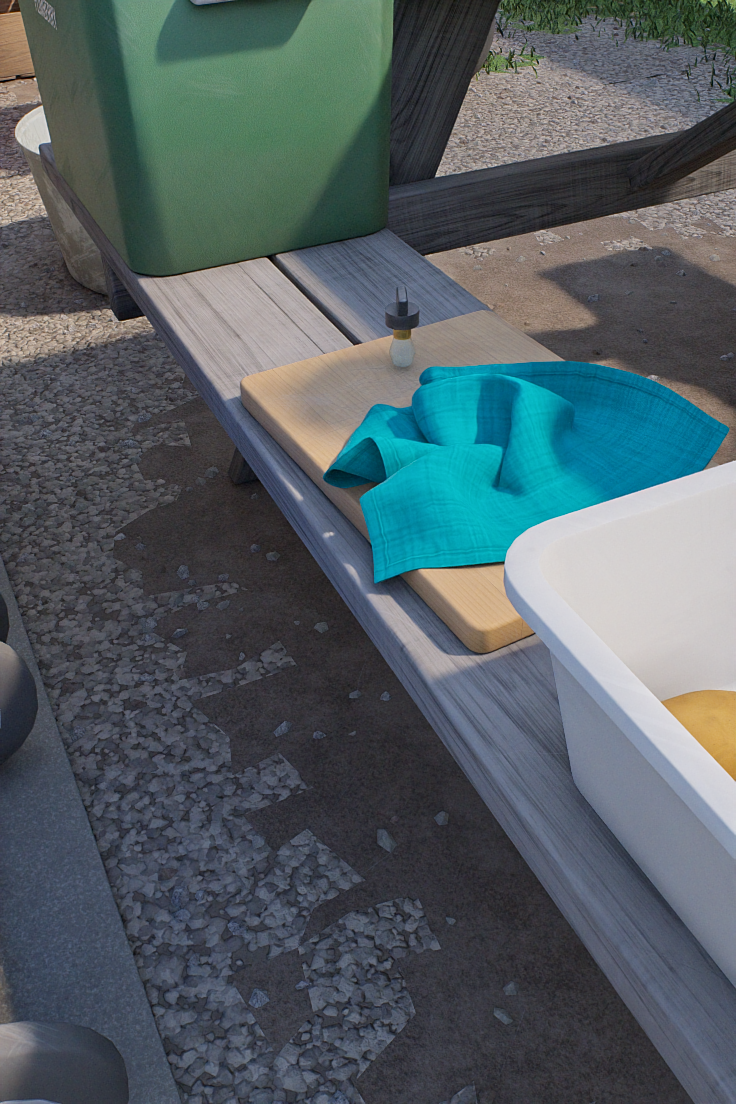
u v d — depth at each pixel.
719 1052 0.472
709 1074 0.468
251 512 1.528
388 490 0.726
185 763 1.173
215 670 1.280
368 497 0.729
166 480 1.596
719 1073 0.465
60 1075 0.740
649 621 0.581
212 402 0.953
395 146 1.380
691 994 0.493
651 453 0.794
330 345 0.987
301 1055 0.918
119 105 1.000
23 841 1.085
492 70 3.248
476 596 0.677
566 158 1.471
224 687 1.261
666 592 0.577
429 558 0.702
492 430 0.793
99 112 1.021
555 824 0.568
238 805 1.123
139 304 1.126
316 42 1.034
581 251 2.199
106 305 2.051
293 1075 0.906
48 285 2.126
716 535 0.574
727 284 2.067
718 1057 0.470
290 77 1.043
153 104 1.003
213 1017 0.947
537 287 2.077
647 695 0.446
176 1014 0.948
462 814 1.109
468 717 0.628
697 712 0.553
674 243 2.220
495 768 0.599
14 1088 0.724
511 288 2.073
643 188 1.483
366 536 0.756
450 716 0.634
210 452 1.647
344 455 0.733
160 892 1.046
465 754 0.627
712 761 0.418
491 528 0.717
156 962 0.990
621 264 2.150
